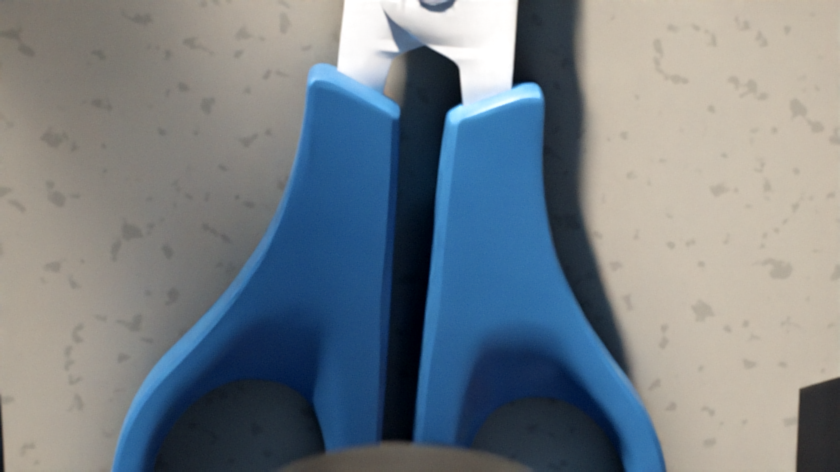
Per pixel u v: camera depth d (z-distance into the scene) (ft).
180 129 0.527
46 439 0.557
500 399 0.545
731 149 0.539
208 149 0.530
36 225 0.535
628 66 0.529
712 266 0.551
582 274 0.549
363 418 0.537
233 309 0.523
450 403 0.537
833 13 0.527
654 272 0.550
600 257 0.548
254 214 0.537
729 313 0.556
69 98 0.523
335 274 0.521
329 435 0.542
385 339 0.530
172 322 0.547
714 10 0.525
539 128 0.510
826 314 0.558
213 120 0.527
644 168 0.539
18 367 0.549
